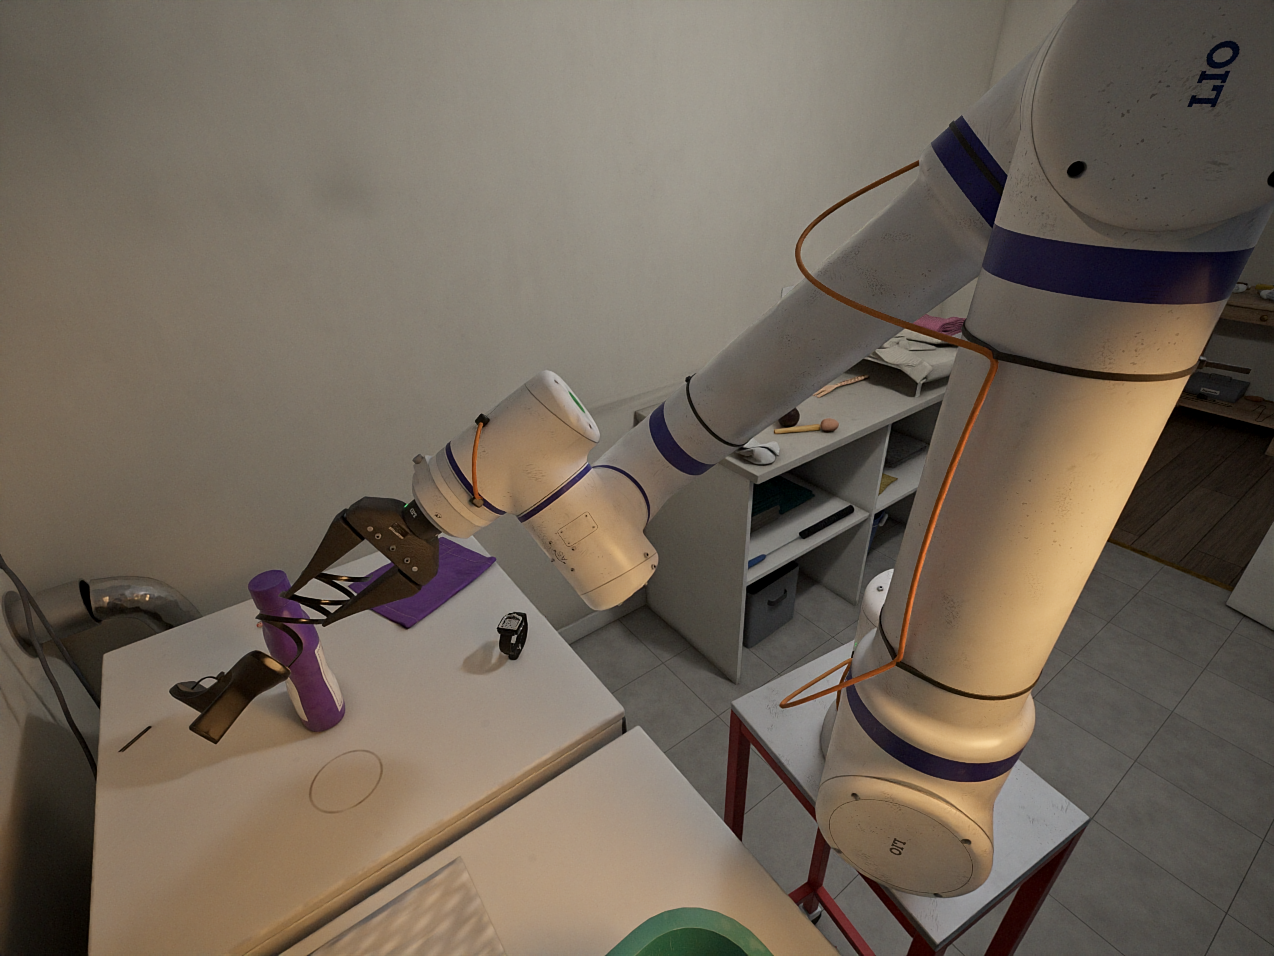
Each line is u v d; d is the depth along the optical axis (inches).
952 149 18.53
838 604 101.75
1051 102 11.86
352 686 40.85
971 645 18.68
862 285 21.16
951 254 19.62
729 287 87.35
